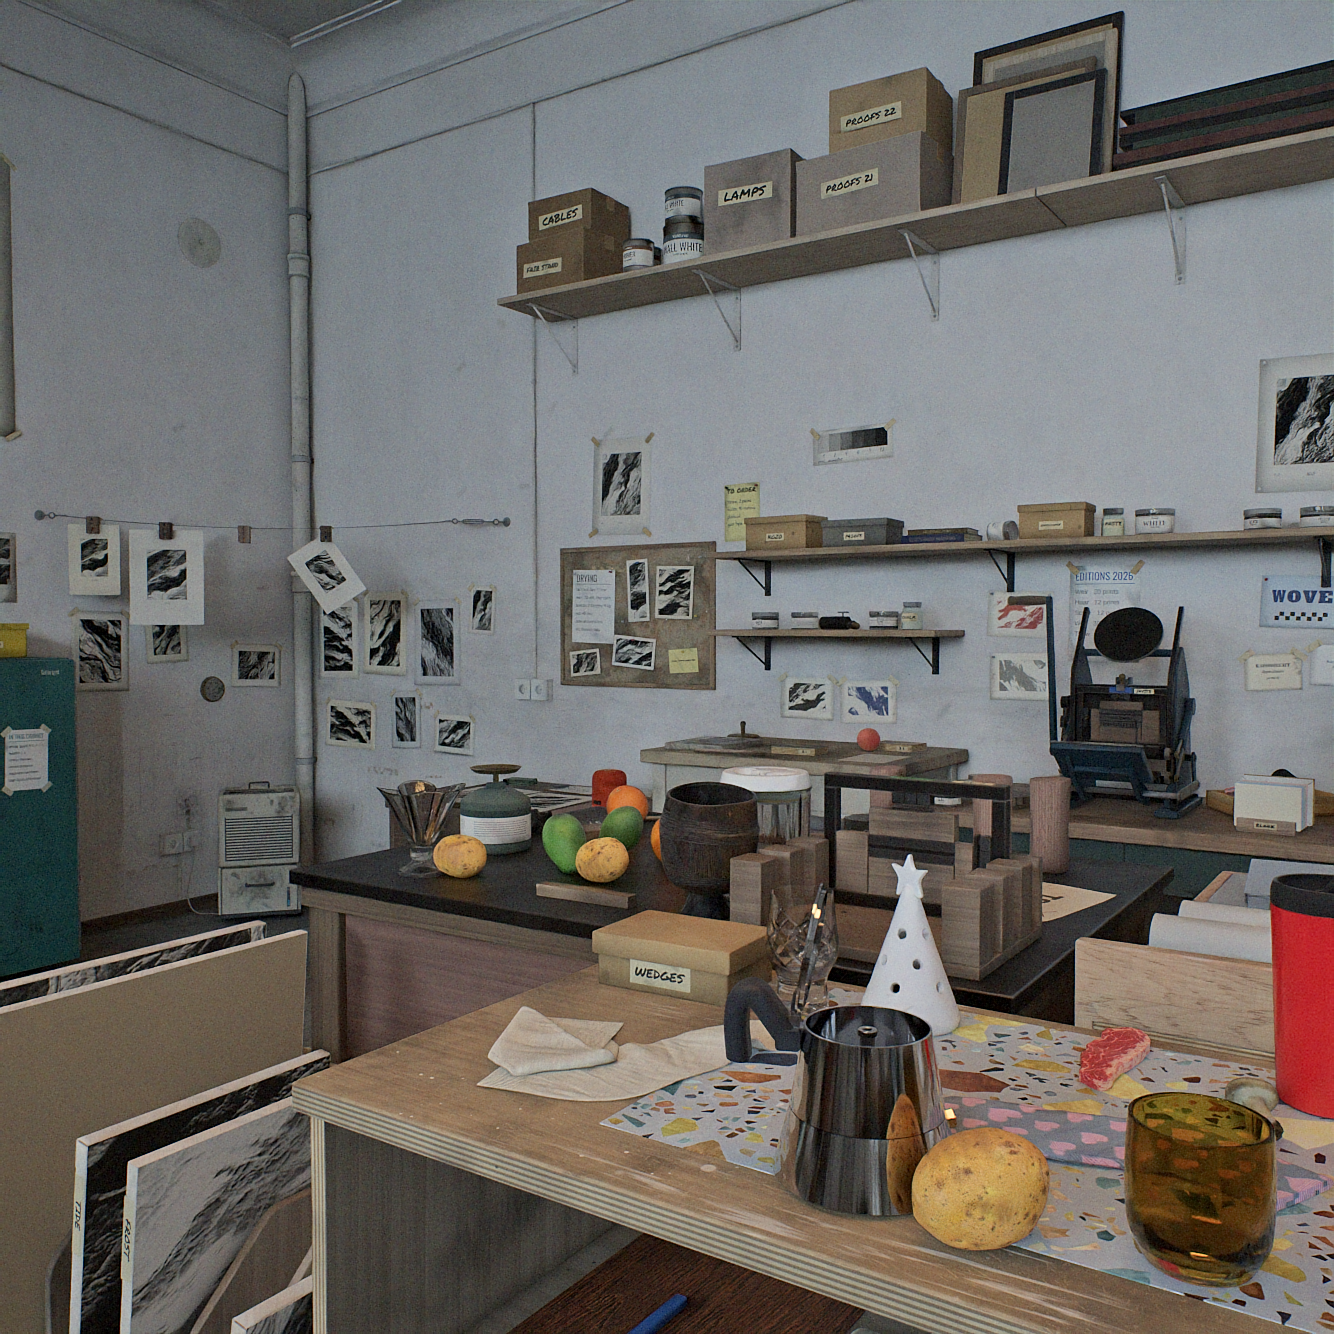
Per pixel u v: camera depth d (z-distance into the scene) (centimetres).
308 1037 366.3
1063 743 308.0
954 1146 70.0
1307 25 331.4
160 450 511.4
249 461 548.5
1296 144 305.5
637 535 464.4
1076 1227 72.4
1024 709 381.5
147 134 503.7
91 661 487.2
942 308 392.8
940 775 381.3
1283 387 337.3
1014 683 382.7
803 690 425.4
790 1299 114.1
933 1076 76.8
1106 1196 76.3
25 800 414.7
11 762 410.4
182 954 152.9
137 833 505.9
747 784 153.6
